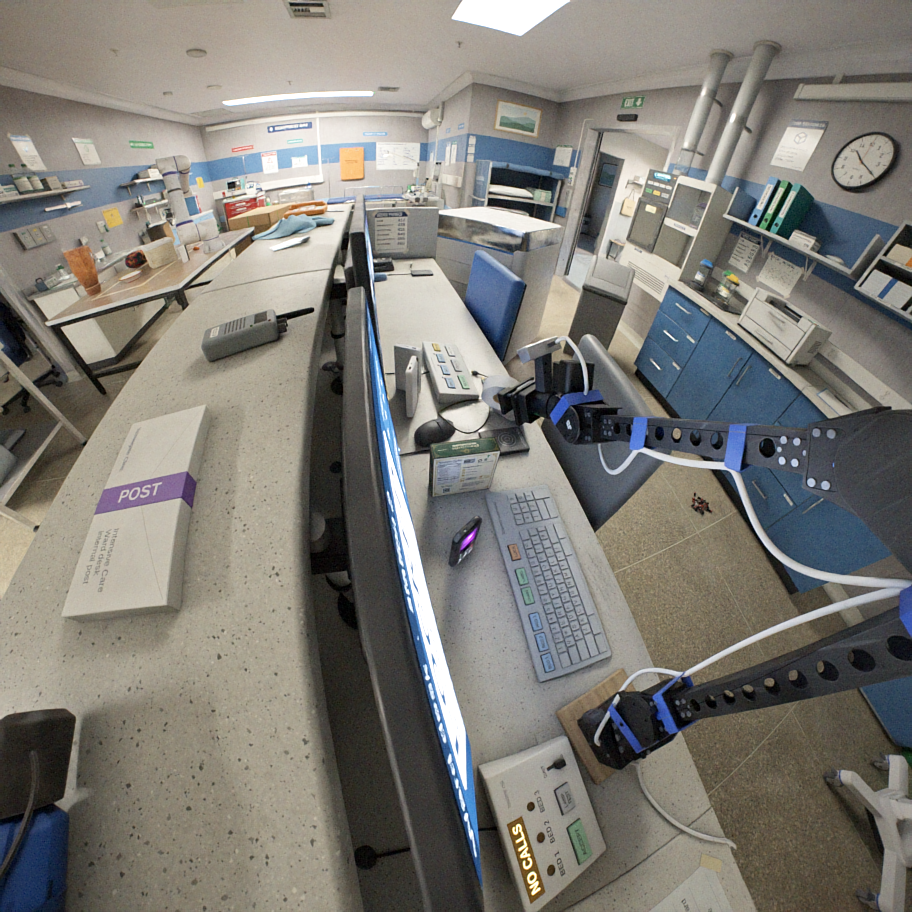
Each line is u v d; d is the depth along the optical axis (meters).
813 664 0.123
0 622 0.110
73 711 0.097
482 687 0.433
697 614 1.169
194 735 0.114
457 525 0.640
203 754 0.109
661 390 2.147
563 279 3.959
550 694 0.426
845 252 0.929
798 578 1.125
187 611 0.166
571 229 3.540
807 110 0.814
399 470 0.441
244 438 0.282
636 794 0.298
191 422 0.264
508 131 2.975
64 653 0.117
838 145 0.766
